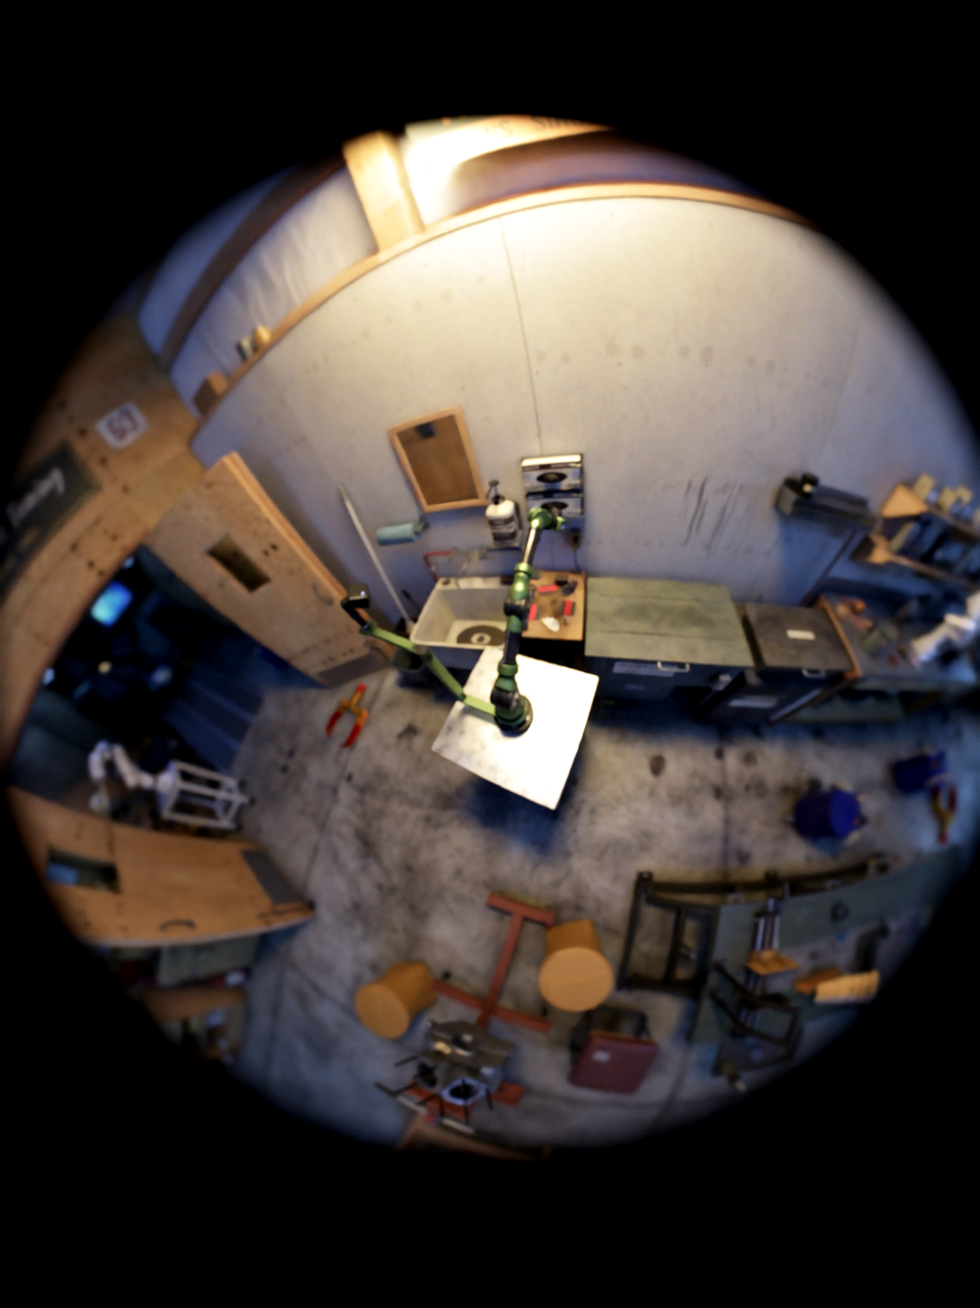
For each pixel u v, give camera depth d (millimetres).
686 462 808
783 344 325
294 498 1344
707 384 553
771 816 1086
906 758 699
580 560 1381
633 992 738
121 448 531
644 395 663
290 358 643
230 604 1429
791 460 612
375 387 787
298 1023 634
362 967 1008
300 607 1676
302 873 1452
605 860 1263
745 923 555
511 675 805
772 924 498
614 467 922
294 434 972
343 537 1590
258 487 1042
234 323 499
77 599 494
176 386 679
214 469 825
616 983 789
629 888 1131
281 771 2044
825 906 423
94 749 1175
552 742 946
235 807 1687
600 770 1589
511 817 1536
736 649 947
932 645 459
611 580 1337
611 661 1137
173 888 598
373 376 747
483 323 567
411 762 1895
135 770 975
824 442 488
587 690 1035
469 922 1178
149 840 711
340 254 371
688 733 1567
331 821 1699
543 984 696
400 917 1231
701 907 815
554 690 1068
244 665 3243
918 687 551
